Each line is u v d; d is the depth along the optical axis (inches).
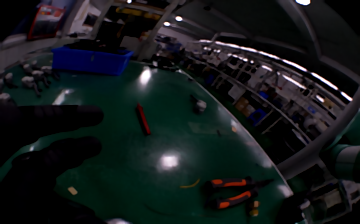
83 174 4.61
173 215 4.63
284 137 60.39
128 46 27.58
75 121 2.37
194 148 10.21
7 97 2.69
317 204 35.99
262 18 68.42
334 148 5.10
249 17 80.62
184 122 12.94
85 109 2.60
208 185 6.70
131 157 7.13
